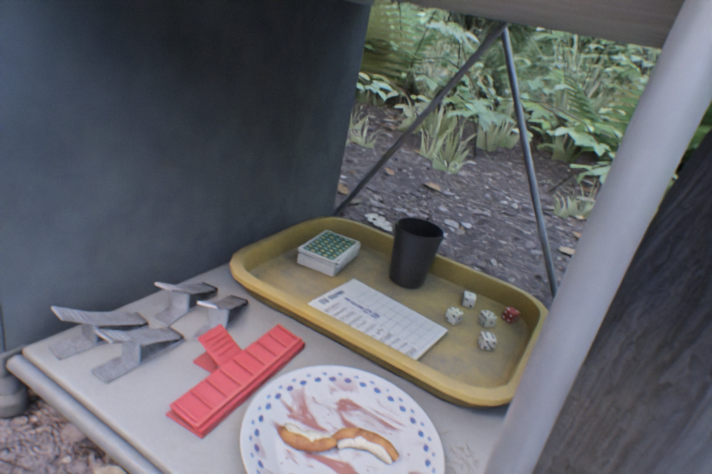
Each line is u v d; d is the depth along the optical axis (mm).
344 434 416
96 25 412
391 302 628
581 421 390
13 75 373
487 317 624
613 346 374
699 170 354
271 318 564
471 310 661
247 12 539
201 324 531
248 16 542
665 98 145
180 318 534
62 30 391
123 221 507
